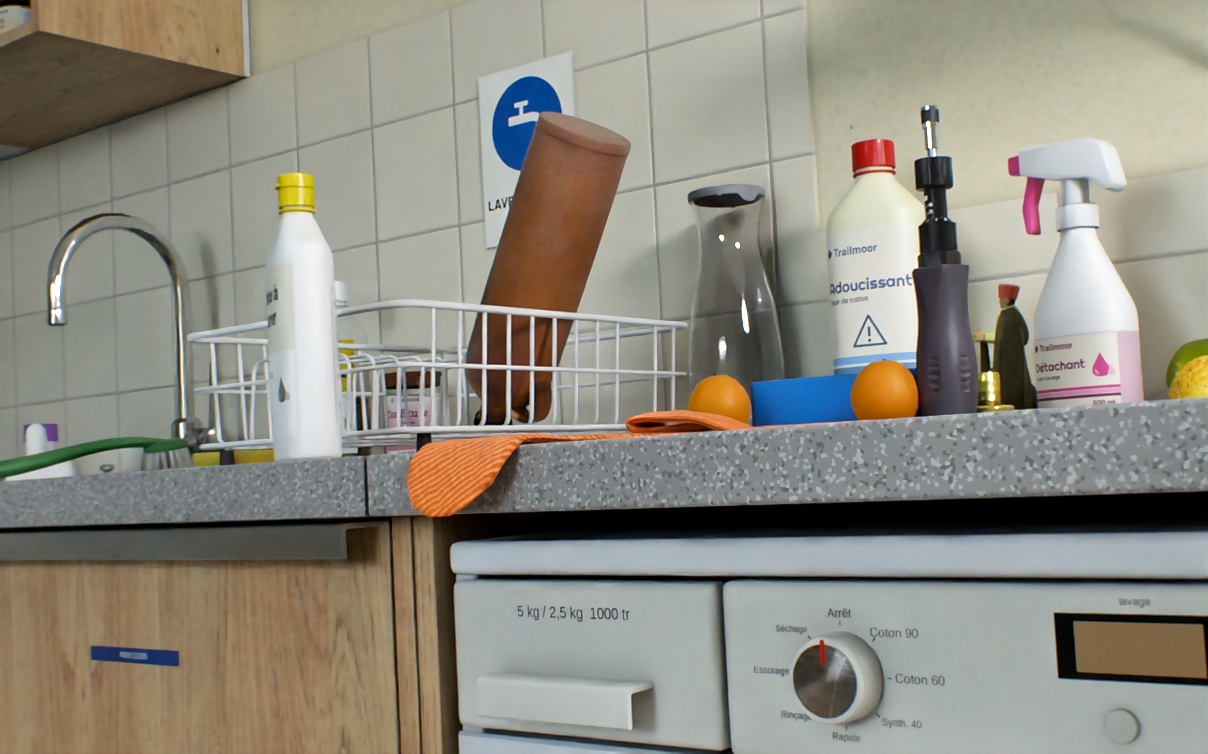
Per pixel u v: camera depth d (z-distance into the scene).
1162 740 0.653
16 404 2.371
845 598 0.756
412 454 0.901
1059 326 1.145
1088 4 1.266
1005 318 1.228
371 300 1.834
